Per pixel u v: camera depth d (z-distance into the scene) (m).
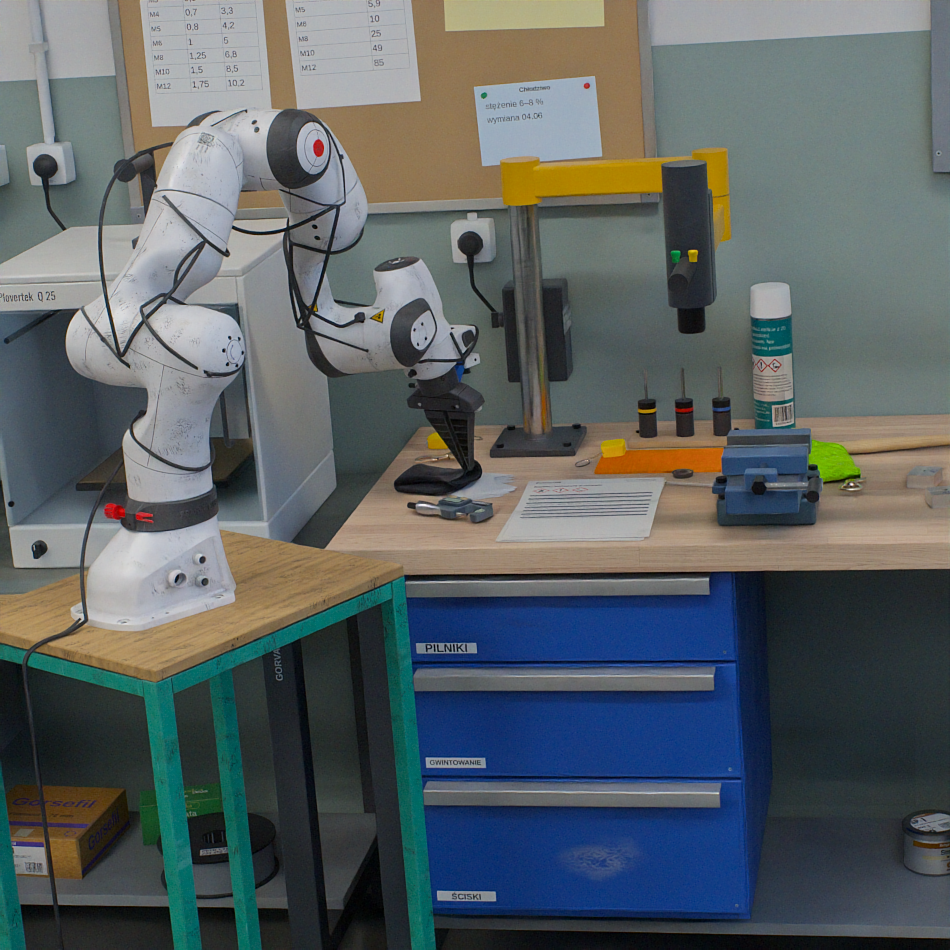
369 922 4.187
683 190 3.266
